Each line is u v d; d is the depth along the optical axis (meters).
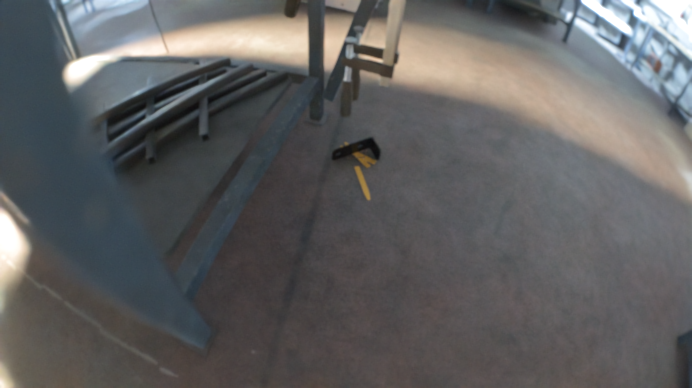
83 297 0.603
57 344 0.505
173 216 0.552
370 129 1.024
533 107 1.214
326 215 0.806
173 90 0.794
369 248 0.751
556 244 0.761
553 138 1.080
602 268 0.702
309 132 1.004
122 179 0.606
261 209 0.810
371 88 1.184
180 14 1.885
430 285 0.692
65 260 0.069
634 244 0.752
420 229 0.788
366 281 0.697
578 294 0.656
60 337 0.519
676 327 0.515
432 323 0.634
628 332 0.556
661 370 0.440
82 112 0.058
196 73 0.778
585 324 0.598
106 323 0.574
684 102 1.619
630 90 1.719
